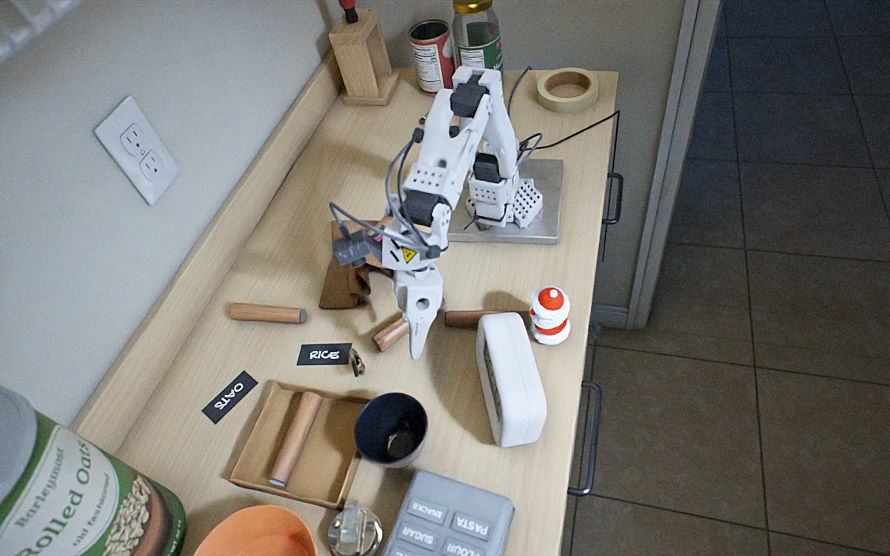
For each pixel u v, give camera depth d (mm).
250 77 857
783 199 1971
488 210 734
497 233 784
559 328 650
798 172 2041
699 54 1015
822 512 1341
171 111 714
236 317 757
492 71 589
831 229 1860
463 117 632
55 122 568
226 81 806
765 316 1692
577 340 678
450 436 624
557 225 777
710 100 2371
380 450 610
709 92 2405
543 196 817
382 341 691
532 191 804
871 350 1577
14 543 418
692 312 1738
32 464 419
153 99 684
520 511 564
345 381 688
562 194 837
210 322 779
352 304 760
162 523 558
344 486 586
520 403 541
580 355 664
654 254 1451
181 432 676
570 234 785
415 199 546
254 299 794
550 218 787
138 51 655
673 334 1700
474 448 612
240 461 623
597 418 733
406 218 541
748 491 1394
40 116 553
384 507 586
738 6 2803
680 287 1802
